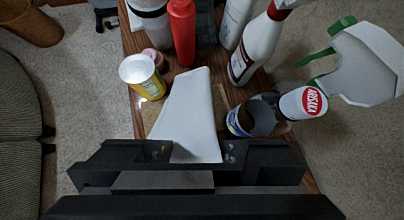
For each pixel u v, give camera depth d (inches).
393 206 7.56
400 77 3.75
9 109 31.31
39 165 34.02
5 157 28.34
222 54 15.04
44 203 36.28
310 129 11.66
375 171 7.96
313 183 11.59
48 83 46.10
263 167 2.30
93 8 56.31
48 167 38.78
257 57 8.82
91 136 41.66
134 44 14.99
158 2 9.73
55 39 49.40
